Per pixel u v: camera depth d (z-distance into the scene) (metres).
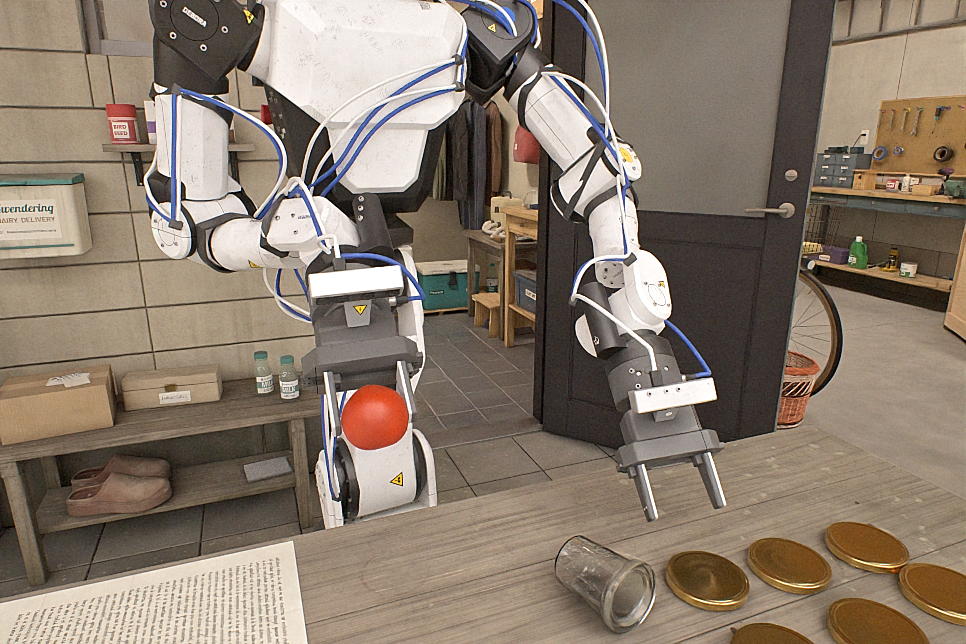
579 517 0.776
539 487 0.844
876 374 3.308
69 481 1.999
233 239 0.804
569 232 2.354
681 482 0.857
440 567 0.683
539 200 2.516
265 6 0.791
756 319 2.068
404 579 0.664
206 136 0.805
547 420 2.611
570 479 0.864
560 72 0.967
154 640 0.579
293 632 0.590
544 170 2.448
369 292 0.594
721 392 2.200
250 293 2.056
